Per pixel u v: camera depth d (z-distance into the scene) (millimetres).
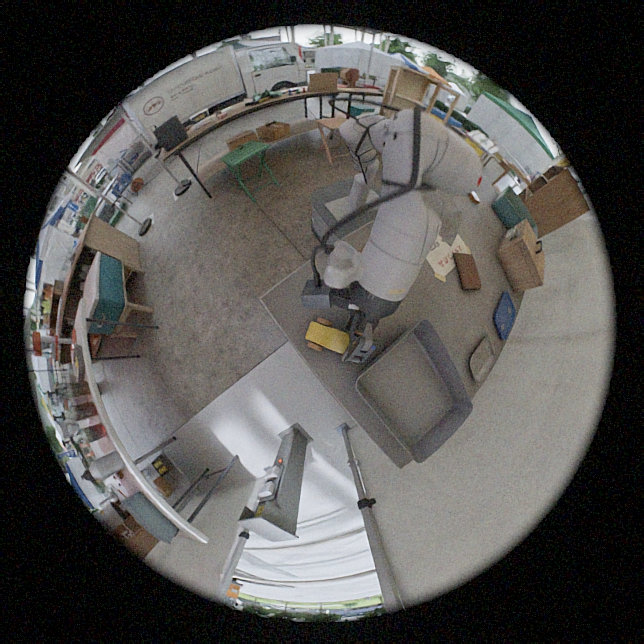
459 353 358
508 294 359
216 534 341
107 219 1161
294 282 371
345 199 816
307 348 360
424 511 227
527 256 247
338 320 365
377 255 163
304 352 359
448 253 381
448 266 378
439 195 402
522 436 172
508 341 502
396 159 88
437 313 367
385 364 353
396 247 144
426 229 121
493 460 209
